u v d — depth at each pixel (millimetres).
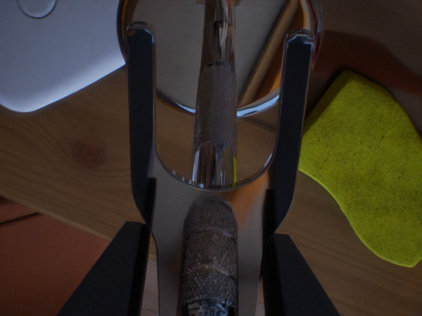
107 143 448
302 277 144
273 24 243
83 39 397
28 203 465
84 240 1152
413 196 413
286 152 135
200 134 187
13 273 988
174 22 244
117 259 144
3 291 991
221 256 148
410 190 412
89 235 1158
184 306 138
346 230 450
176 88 259
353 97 400
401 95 424
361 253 454
